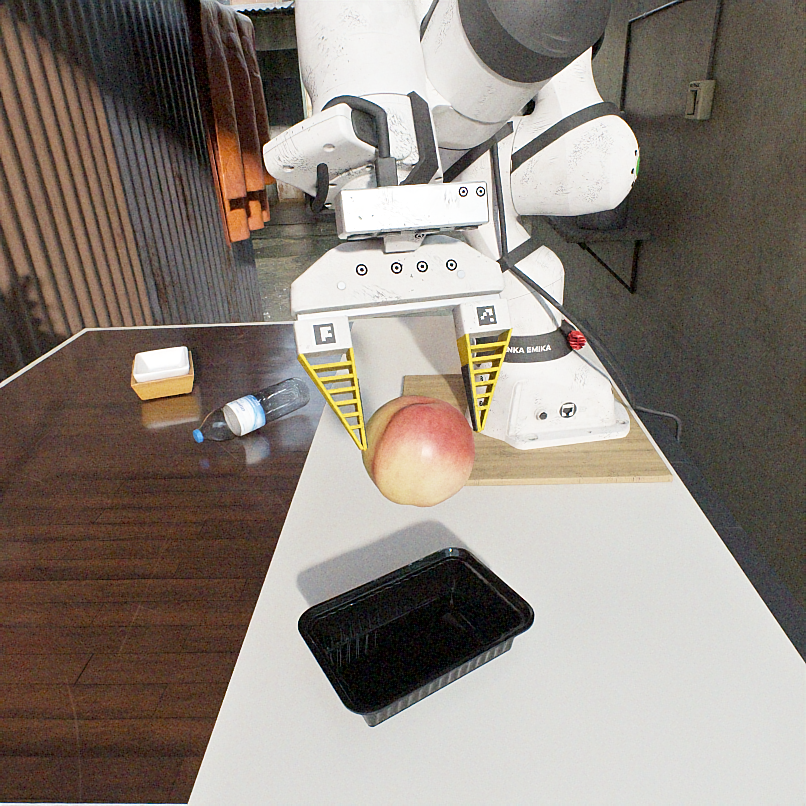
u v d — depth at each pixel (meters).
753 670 0.488
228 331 1.322
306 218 8.649
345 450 0.836
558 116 0.667
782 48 0.989
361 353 1.167
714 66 1.223
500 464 0.766
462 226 0.373
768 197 1.042
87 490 0.773
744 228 1.124
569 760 0.429
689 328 1.377
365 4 0.402
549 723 0.455
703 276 1.299
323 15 0.406
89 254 1.861
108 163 2.003
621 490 0.720
